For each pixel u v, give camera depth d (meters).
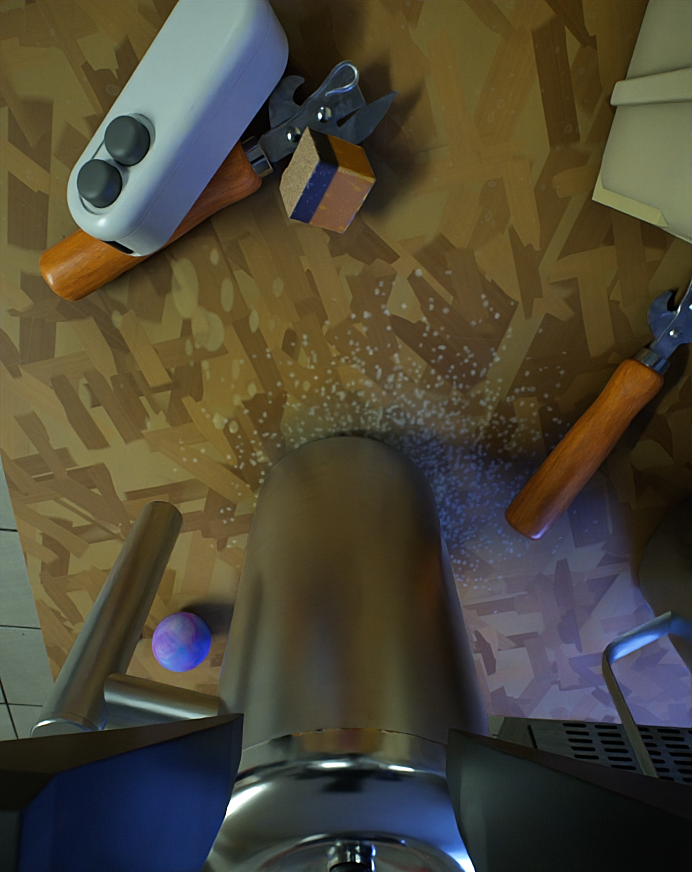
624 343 0.282
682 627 0.306
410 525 0.247
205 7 0.192
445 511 0.334
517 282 0.268
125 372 0.291
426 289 0.270
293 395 0.298
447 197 0.249
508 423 0.305
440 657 0.189
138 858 0.075
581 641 0.389
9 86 0.229
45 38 0.221
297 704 0.166
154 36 0.221
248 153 0.225
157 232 0.219
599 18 0.217
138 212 0.206
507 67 0.225
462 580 0.361
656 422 0.304
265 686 0.177
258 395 0.298
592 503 0.331
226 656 0.213
